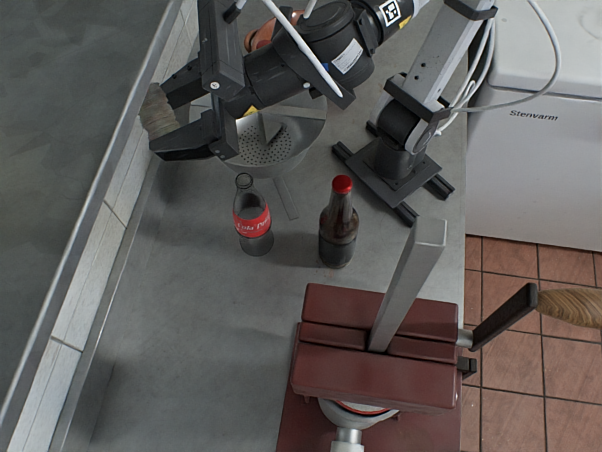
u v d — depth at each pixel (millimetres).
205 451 701
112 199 721
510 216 1612
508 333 1650
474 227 1718
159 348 769
